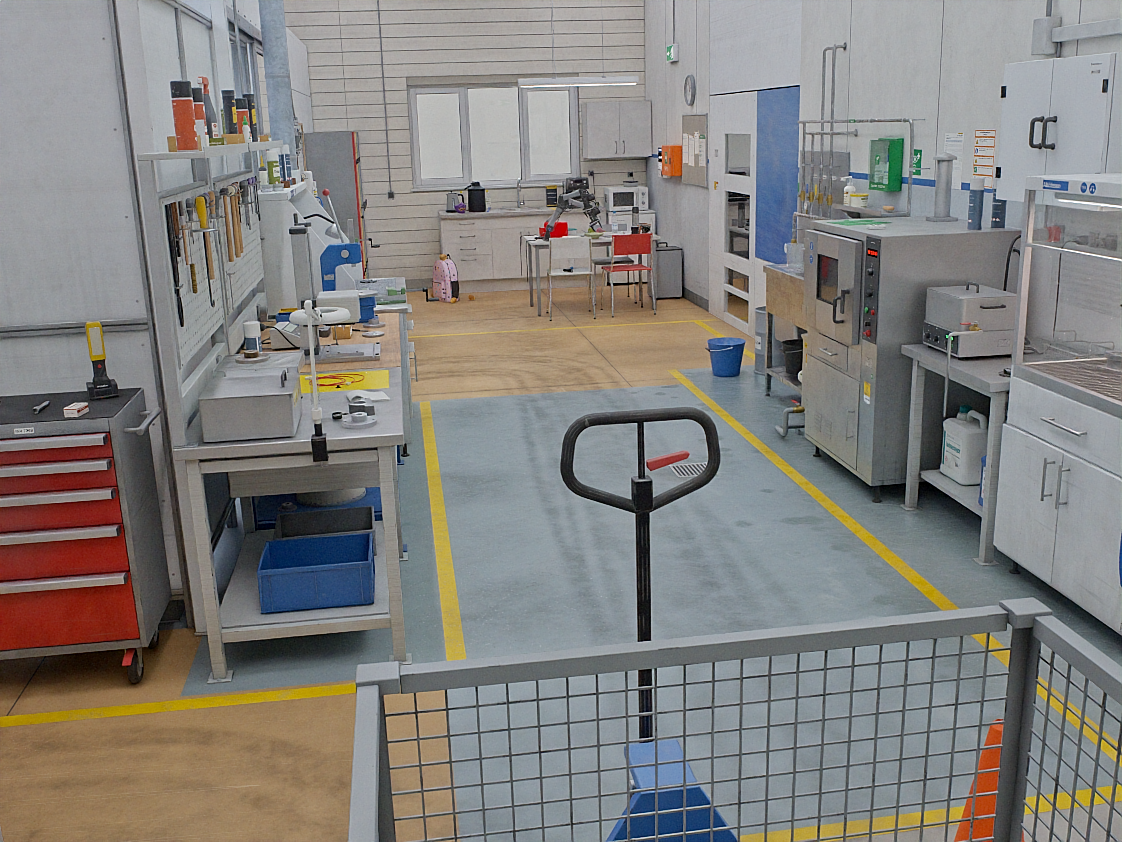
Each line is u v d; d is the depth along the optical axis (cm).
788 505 534.2
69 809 307.3
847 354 544.5
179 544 411.9
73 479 351.9
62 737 344.9
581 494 240.4
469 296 1196.8
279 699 365.0
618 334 980.7
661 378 807.3
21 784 319.9
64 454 349.4
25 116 367.5
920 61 614.4
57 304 384.6
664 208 1230.6
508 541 499.0
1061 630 189.2
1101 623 400.3
